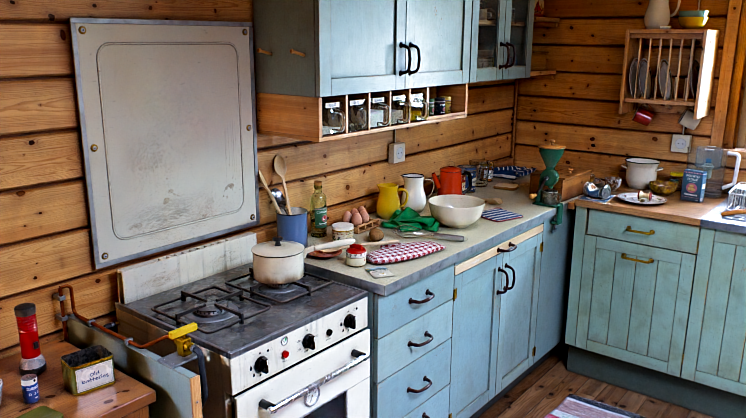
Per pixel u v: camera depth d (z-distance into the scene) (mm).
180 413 1598
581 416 2947
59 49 1751
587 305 3165
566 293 3361
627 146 3479
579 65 3553
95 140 1852
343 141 2702
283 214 2337
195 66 2070
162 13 1970
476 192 3290
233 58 2180
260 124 2313
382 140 2905
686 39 3208
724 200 3080
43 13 1704
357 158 2790
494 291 2714
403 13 2387
